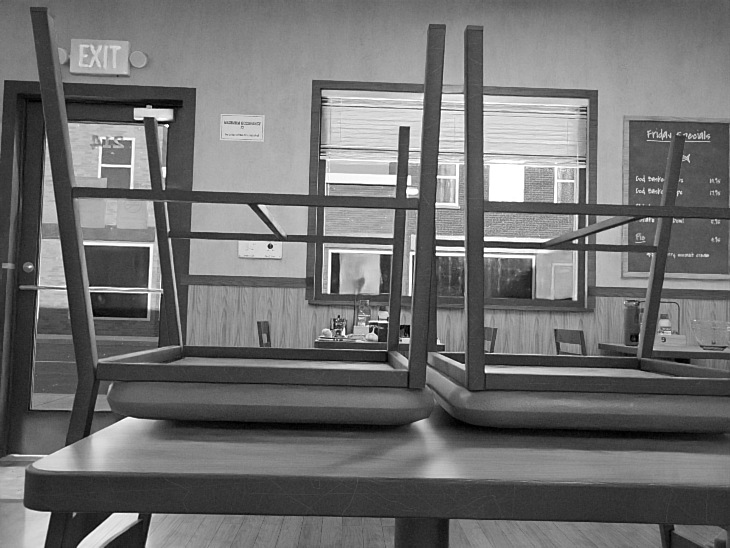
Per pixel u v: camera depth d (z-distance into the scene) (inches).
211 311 151.03
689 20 157.55
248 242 151.18
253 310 151.30
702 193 155.07
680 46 157.18
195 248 151.64
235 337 150.88
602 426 28.96
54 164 28.55
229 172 152.72
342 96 154.35
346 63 154.76
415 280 28.90
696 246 154.40
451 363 34.18
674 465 24.74
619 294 153.56
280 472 21.88
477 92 29.11
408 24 155.63
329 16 155.20
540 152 155.32
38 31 28.64
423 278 28.88
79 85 152.52
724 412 28.91
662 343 144.51
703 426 28.99
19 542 97.73
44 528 104.01
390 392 28.72
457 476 22.01
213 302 151.14
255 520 110.36
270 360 42.51
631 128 155.37
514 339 152.64
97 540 99.23
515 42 156.13
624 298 153.82
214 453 24.49
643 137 155.34
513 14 156.45
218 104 153.44
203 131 153.03
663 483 21.94
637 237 154.12
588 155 155.34
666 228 44.96
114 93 152.65
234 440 27.01
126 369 28.55
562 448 27.29
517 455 25.64
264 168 153.00
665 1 157.62
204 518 110.73
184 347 43.46
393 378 28.84
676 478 22.70
